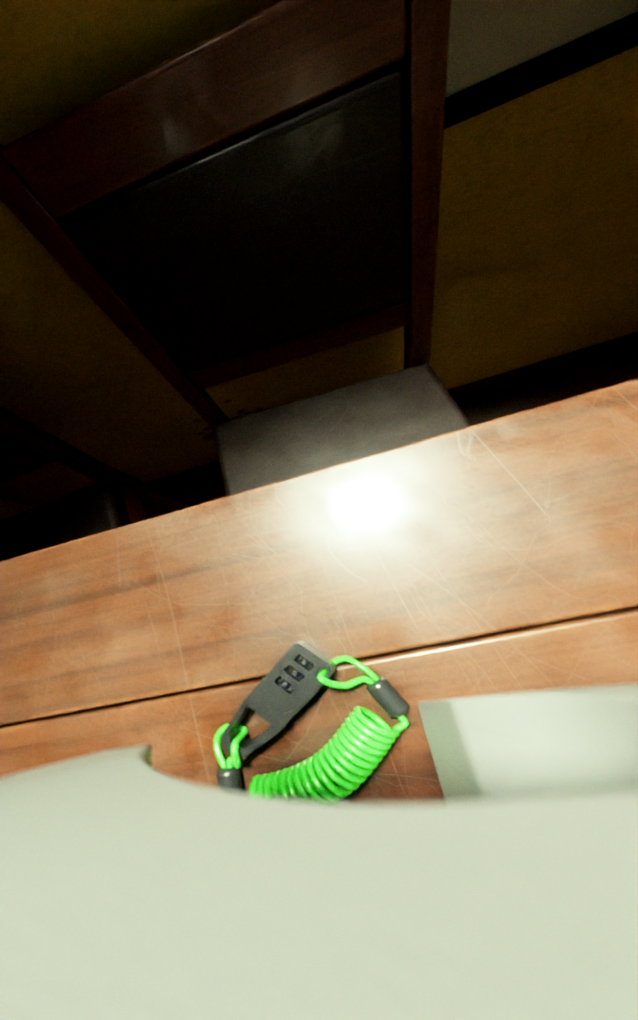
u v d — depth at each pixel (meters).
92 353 0.601
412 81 0.296
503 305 0.692
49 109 0.330
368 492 0.197
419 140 0.330
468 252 0.564
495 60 0.348
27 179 0.320
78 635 0.210
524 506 0.172
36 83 0.314
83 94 0.326
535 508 0.170
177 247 0.384
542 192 0.497
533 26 0.331
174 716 0.175
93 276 0.402
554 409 0.188
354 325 0.515
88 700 0.191
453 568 0.169
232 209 0.359
